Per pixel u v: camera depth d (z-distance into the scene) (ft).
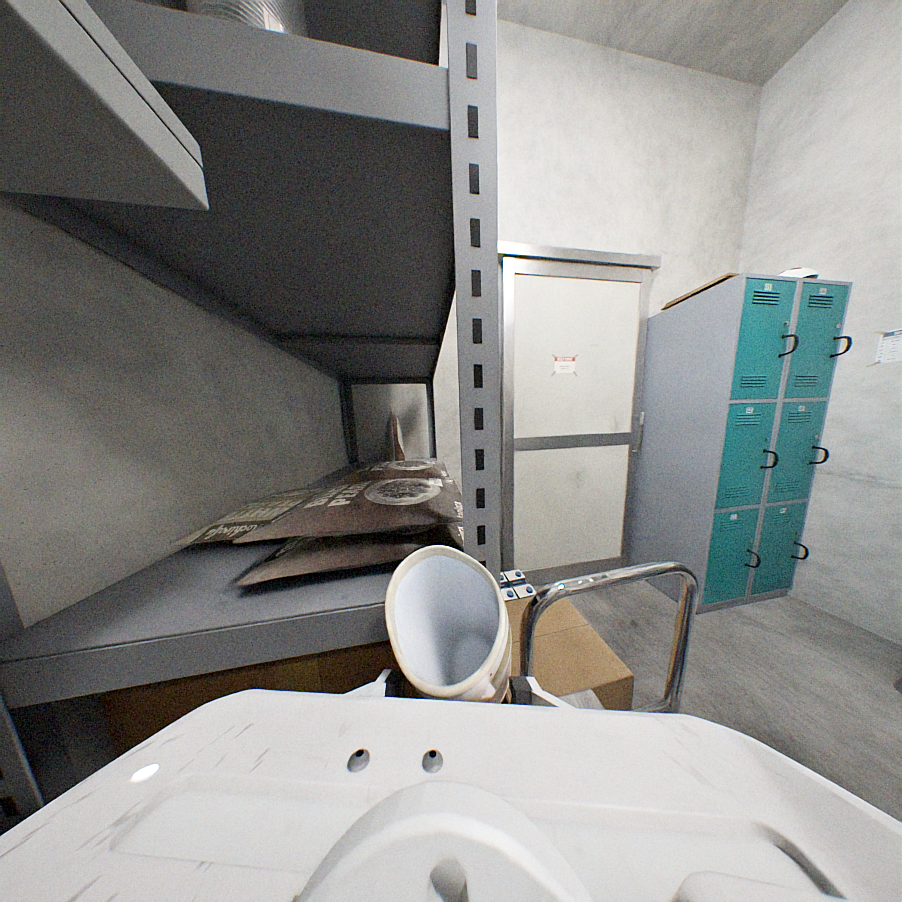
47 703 0.619
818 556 3.735
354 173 0.656
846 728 2.323
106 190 0.340
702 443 3.486
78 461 0.726
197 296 1.106
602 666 1.790
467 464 0.601
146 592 0.704
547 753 0.192
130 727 0.691
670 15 3.288
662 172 3.957
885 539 3.180
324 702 0.251
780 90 3.850
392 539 0.776
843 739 2.246
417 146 0.599
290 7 0.647
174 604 0.649
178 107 0.511
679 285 4.306
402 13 1.088
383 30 1.132
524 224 3.700
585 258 3.724
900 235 2.971
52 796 0.618
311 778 0.167
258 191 0.695
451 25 0.466
